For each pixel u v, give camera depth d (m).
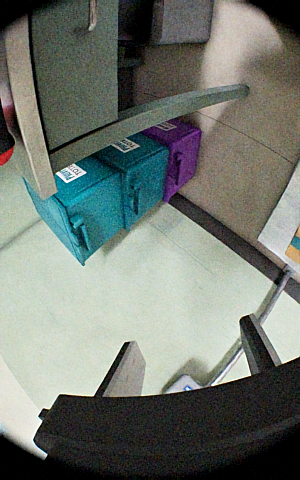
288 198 0.713
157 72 0.864
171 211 1.206
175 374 0.728
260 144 0.756
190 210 1.211
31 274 0.947
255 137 0.754
